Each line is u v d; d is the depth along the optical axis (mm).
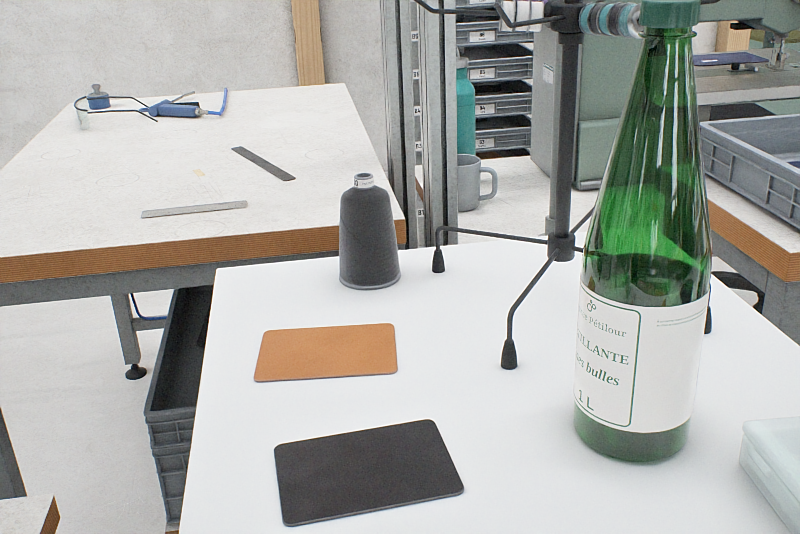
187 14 3259
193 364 1544
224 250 1125
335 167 1387
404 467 545
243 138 1590
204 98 1948
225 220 1172
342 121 1682
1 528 739
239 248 1127
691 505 503
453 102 1119
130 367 2302
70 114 1850
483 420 595
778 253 962
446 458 552
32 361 2357
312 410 616
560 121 695
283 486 532
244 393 641
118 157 1502
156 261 1116
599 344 518
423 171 1224
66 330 2526
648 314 491
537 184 1624
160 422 1294
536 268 834
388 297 787
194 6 3250
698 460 543
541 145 1643
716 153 1170
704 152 1197
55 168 1453
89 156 1517
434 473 538
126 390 2191
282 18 3322
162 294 2736
